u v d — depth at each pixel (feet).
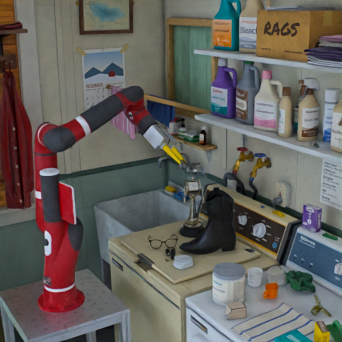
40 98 10.339
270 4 8.178
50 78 10.414
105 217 10.798
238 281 7.116
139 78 11.411
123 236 9.427
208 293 7.553
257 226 8.733
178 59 11.133
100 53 10.812
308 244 7.986
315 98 7.640
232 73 9.086
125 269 8.949
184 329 7.707
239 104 8.873
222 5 8.894
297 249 8.136
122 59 11.093
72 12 10.321
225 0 8.865
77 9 10.357
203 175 11.074
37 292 8.316
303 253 8.030
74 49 10.523
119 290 9.321
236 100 8.991
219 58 9.340
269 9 7.521
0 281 10.863
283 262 8.304
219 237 8.536
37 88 10.261
